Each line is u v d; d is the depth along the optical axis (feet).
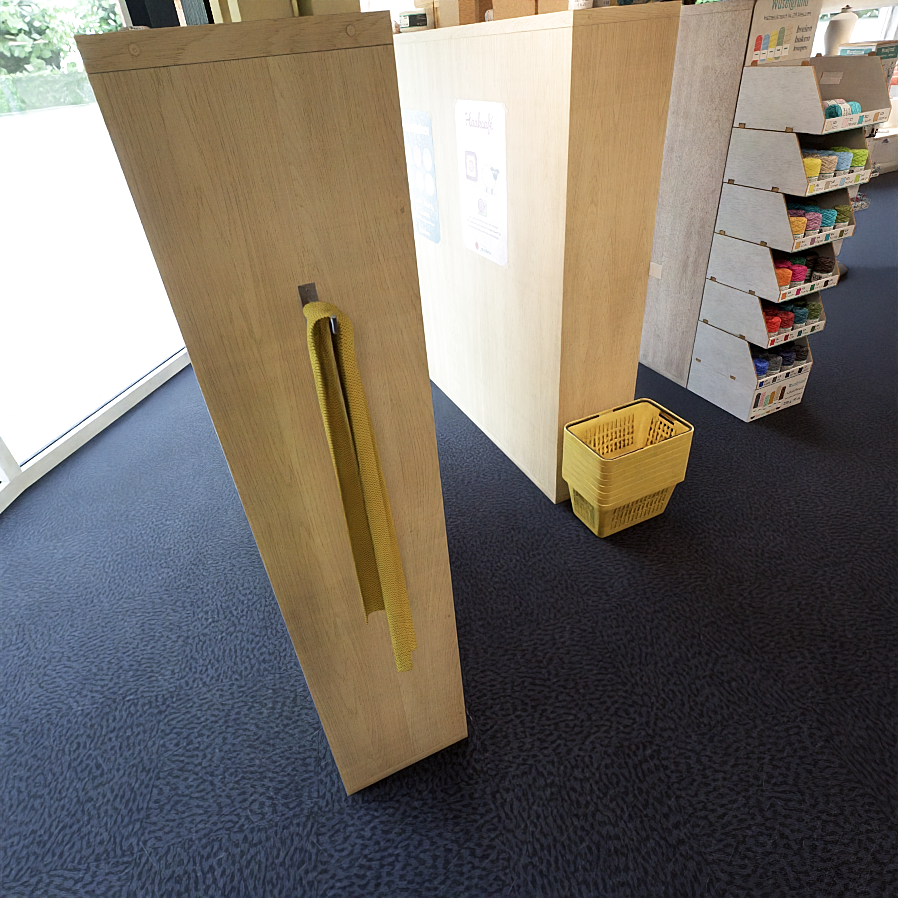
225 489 9.758
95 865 5.279
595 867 4.955
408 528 4.180
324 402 2.863
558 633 6.902
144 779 5.882
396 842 5.233
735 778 5.440
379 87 2.712
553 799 5.420
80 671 7.011
